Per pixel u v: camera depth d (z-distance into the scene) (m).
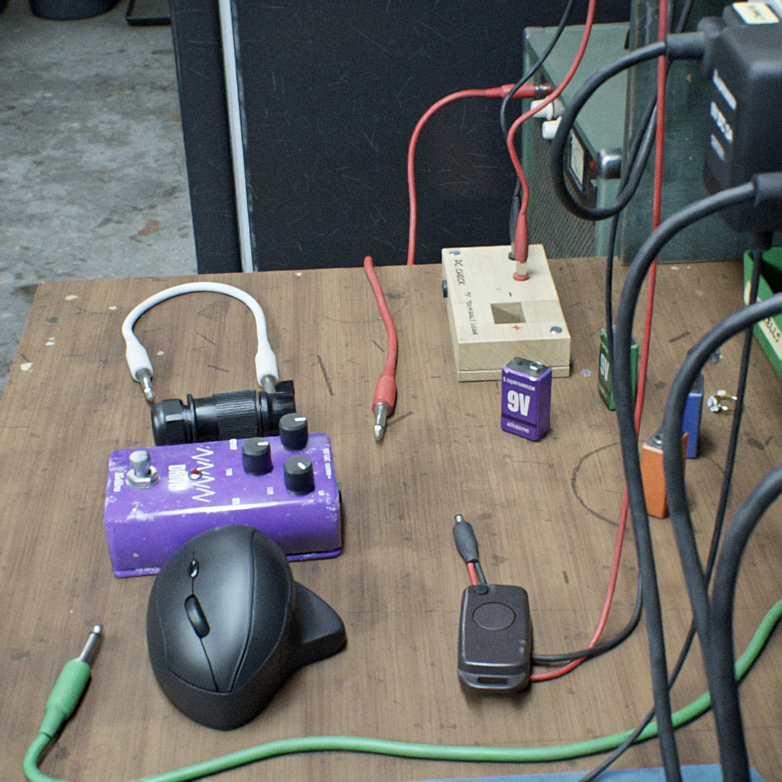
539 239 1.422
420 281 1.050
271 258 1.644
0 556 0.794
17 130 3.346
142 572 0.775
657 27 0.969
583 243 1.235
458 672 0.691
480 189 1.612
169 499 0.768
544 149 1.362
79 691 0.692
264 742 0.673
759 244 0.498
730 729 0.349
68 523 0.817
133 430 0.895
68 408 0.918
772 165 0.464
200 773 0.652
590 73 1.257
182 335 0.993
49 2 3.988
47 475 0.857
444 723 0.680
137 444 0.882
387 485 0.840
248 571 0.681
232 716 0.673
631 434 0.449
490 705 0.689
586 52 1.302
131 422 0.903
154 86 3.564
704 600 0.396
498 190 1.614
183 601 0.680
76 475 0.856
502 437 0.879
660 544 0.788
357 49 1.522
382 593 0.760
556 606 0.748
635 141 0.647
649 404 0.905
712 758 0.657
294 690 0.701
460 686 0.700
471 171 1.600
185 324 1.006
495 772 0.654
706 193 1.034
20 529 0.814
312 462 0.767
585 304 1.015
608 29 1.353
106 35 3.900
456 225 1.634
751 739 0.666
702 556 0.779
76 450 0.879
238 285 1.052
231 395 0.866
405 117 1.564
